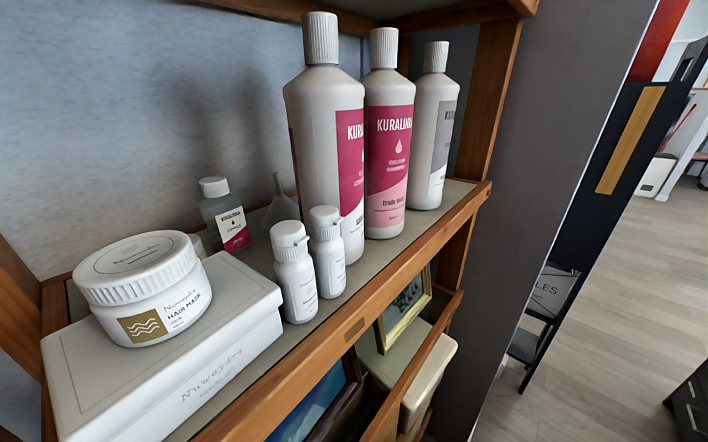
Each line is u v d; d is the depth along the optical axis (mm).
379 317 533
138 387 135
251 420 170
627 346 1625
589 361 1542
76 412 124
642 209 3403
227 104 433
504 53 468
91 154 326
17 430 349
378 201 335
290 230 199
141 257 153
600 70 438
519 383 1435
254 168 506
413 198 443
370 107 283
